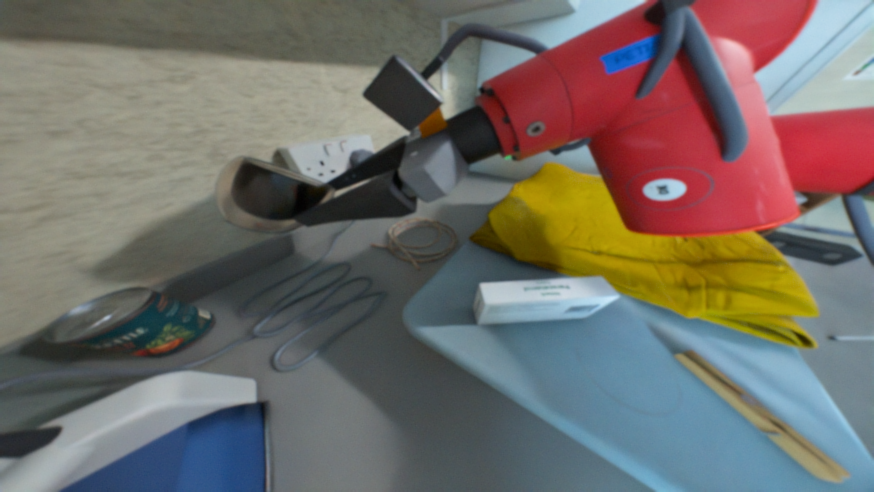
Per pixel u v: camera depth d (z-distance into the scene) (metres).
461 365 0.170
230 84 0.245
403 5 0.352
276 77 0.273
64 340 0.179
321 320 0.276
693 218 0.127
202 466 0.142
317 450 0.179
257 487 0.153
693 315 0.183
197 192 0.267
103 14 0.174
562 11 0.399
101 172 0.207
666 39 0.097
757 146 0.107
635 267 0.238
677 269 0.225
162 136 0.226
